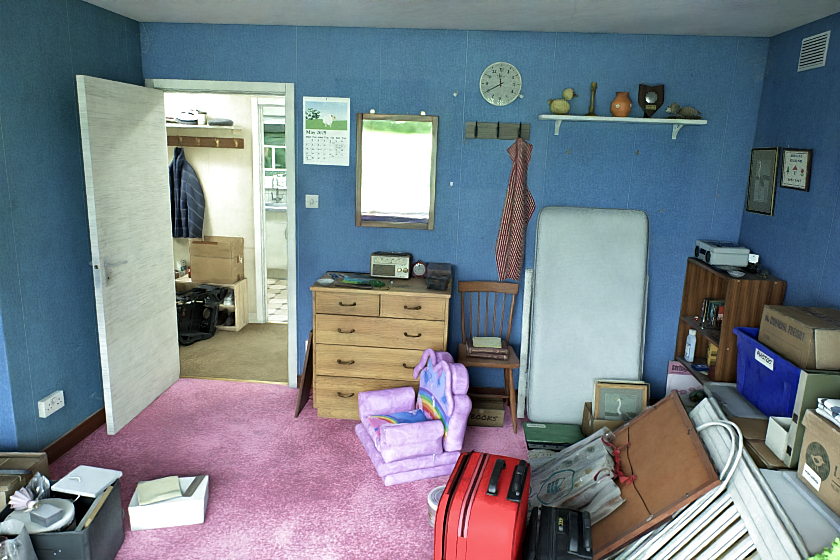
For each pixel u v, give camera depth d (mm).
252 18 3462
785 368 2270
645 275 3658
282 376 4334
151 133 3653
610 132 3613
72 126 3130
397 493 2942
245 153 5230
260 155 5226
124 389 3476
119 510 2460
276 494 2895
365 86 3671
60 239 3085
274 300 6364
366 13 3211
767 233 3340
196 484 2738
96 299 3213
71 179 3145
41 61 2881
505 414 3859
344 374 3609
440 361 3109
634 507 2240
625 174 3660
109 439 3355
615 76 3542
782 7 2746
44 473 2566
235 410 3770
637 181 3663
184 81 3739
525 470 1988
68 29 3060
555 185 3708
